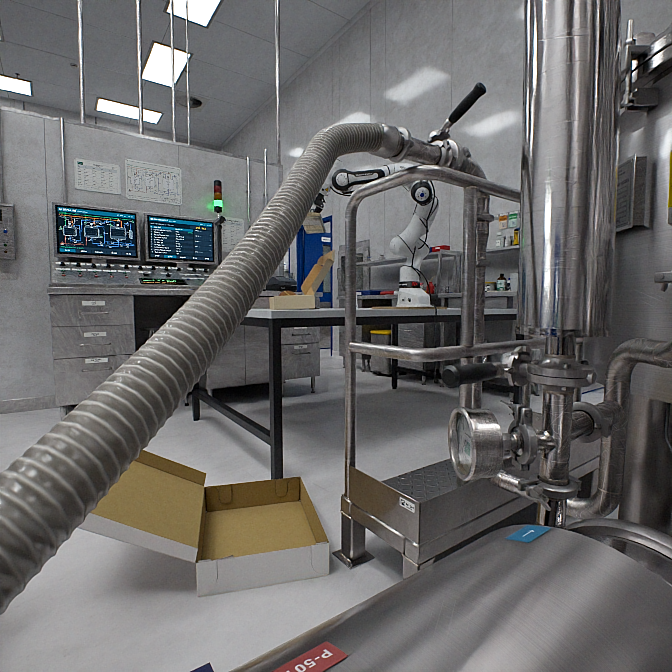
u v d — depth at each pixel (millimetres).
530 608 318
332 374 4593
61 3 4976
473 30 3884
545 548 400
